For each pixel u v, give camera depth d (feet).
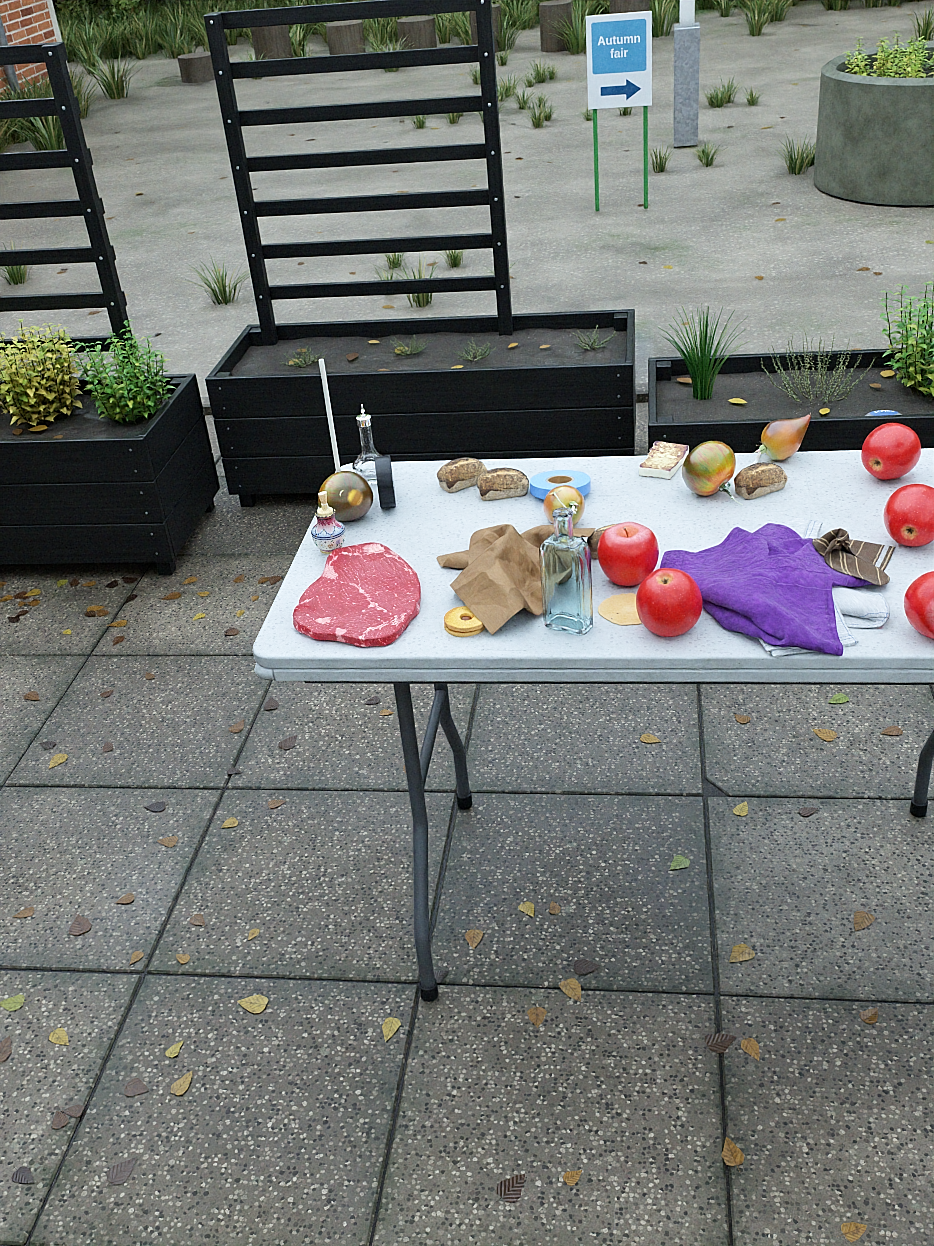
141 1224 5.931
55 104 10.410
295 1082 6.529
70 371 11.217
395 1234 5.779
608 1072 6.420
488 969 7.061
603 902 7.423
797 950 6.997
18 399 10.994
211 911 7.629
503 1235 5.732
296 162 11.722
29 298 11.375
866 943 7.000
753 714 8.833
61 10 46.414
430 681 5.523
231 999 7.034
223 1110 6.422
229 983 7.134
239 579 11.067
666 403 10.538
